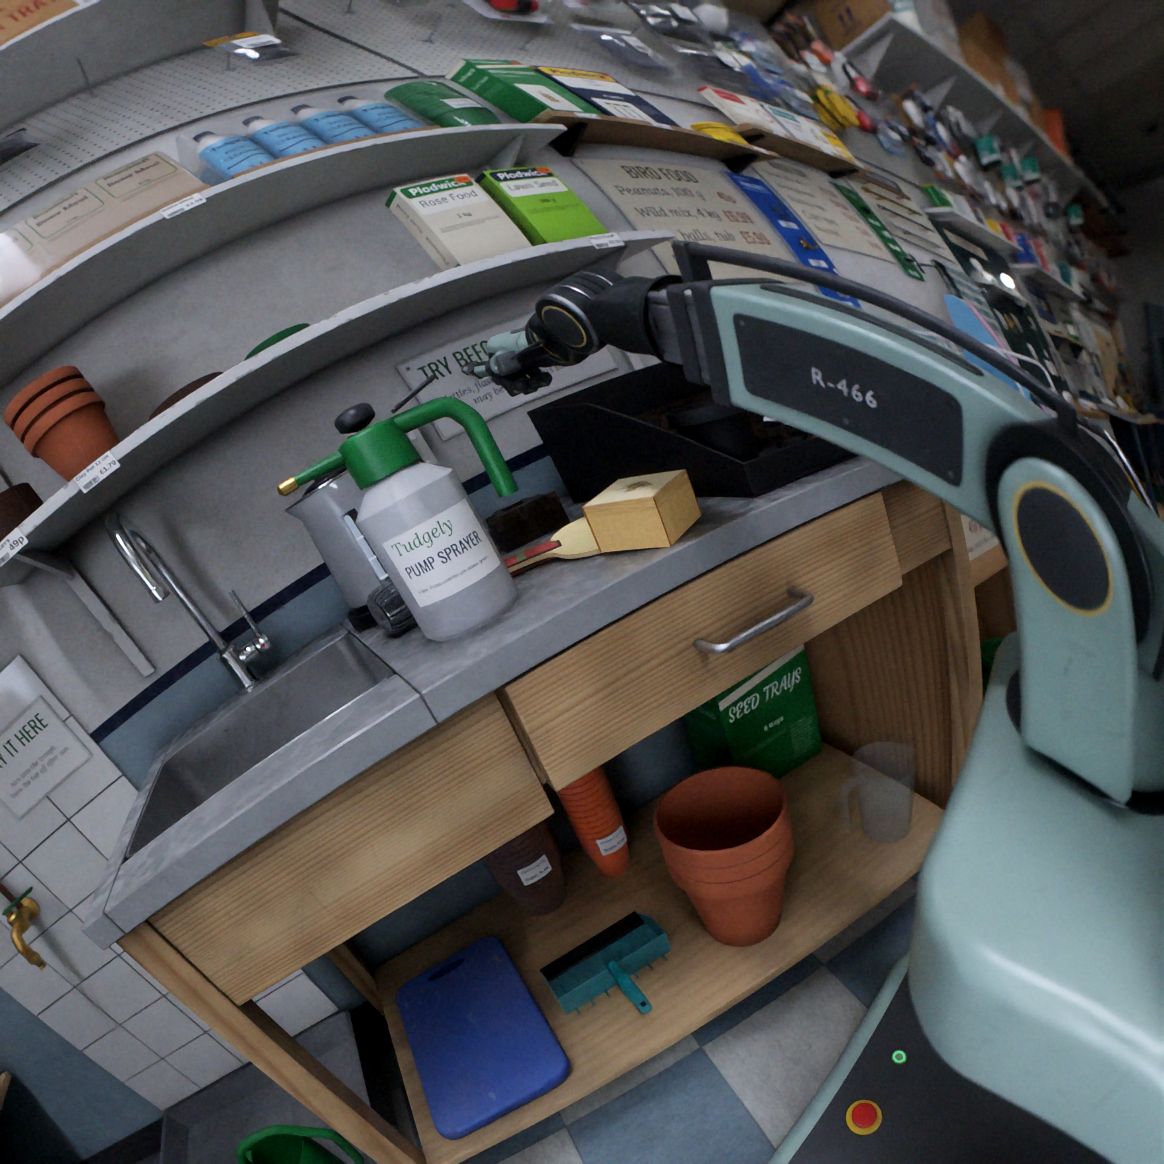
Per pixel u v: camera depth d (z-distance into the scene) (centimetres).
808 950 85.6
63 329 58.1
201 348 68.8
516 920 127.8
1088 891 14.3
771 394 22.6
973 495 15.1
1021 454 9.0
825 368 17.5
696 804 92.5
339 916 66.1
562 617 49.4
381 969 140.8
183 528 86.4
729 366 23.5
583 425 64.7
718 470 49.4
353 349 71.0
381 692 57.5
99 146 27.2
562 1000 102.0
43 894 117.6
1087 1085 12.8
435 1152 99.2
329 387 76.7
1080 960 13.5
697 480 53.8
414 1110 107.8
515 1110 96.7
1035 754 19.3
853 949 98.6
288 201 48.3
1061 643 13.2
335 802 58.6
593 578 51.2
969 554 56.6
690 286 19.7
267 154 35.4
